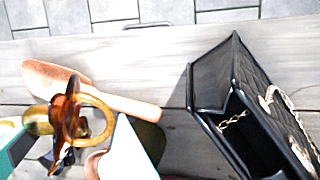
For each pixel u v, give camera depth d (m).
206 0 1.092
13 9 1.405
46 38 0.403
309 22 0.288
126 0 1.197
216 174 0.389
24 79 0.428
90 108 0.423
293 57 0.305
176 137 0.391
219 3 1.081
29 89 0.422
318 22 0.286
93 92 0.379
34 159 0.515
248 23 0.308
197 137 0.380
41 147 0.489
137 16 1.207
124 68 0.378
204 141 0.379
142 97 0.385
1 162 0.115
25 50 0.423
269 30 0.303
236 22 0.312
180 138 0.389
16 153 0.124
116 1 1.213
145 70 0.369
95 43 0.379
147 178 0.091
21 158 0.129
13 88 0.460
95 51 0.383
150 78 0.371
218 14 1.097
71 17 1.313
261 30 0.306
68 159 0.457
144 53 0.361
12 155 0.121
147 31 0.349
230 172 0.381
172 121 0.384
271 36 0.305
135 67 0.372
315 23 0.287
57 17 1.338
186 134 0.384
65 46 0.397
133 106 0.353
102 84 0.399
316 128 0.325
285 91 0.321
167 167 0.415
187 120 0.376
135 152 0.108
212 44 0.328
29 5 1.365
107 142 0.436
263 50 0.312
